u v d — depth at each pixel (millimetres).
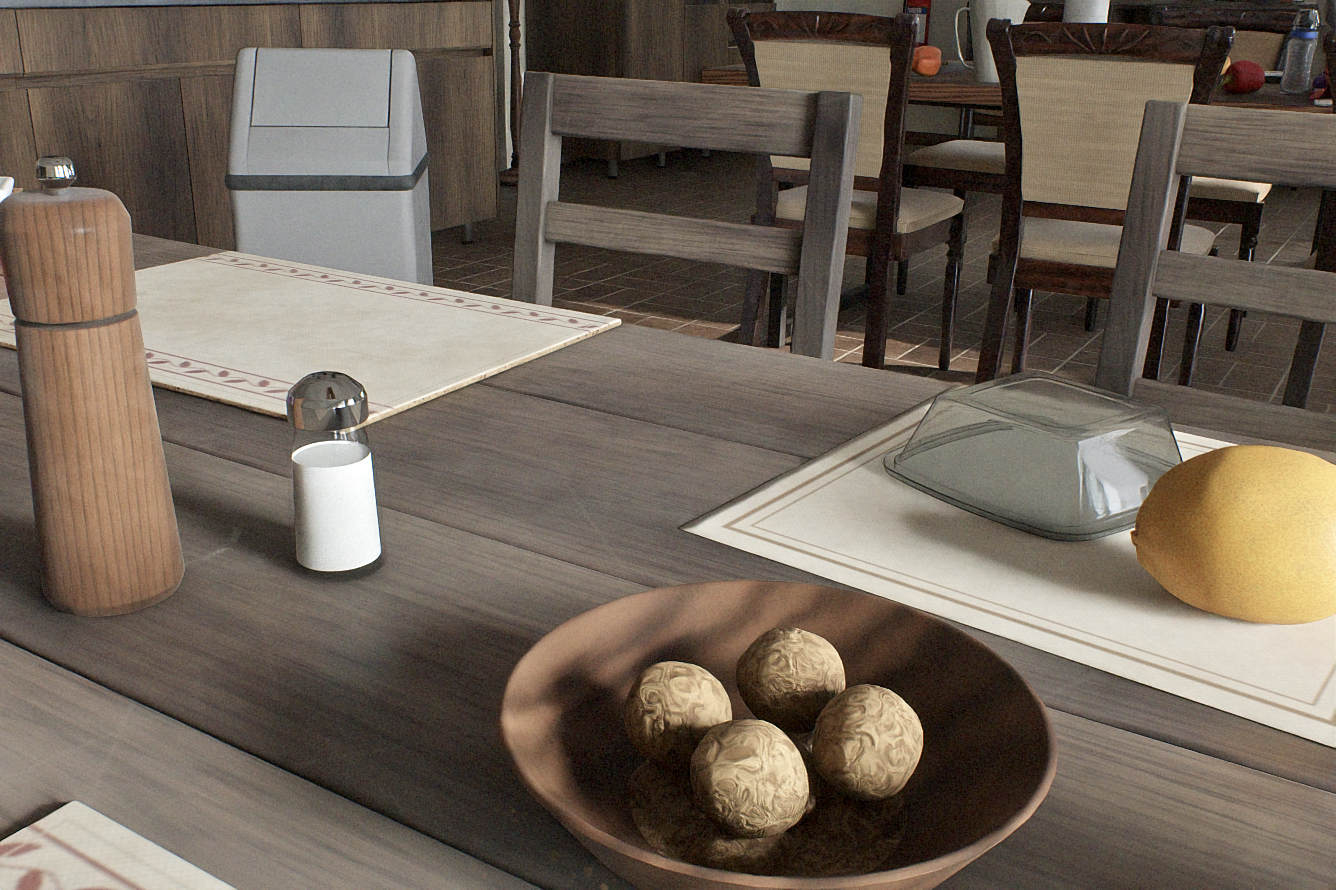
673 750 367
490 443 716
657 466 687
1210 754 444
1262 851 393
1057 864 385
